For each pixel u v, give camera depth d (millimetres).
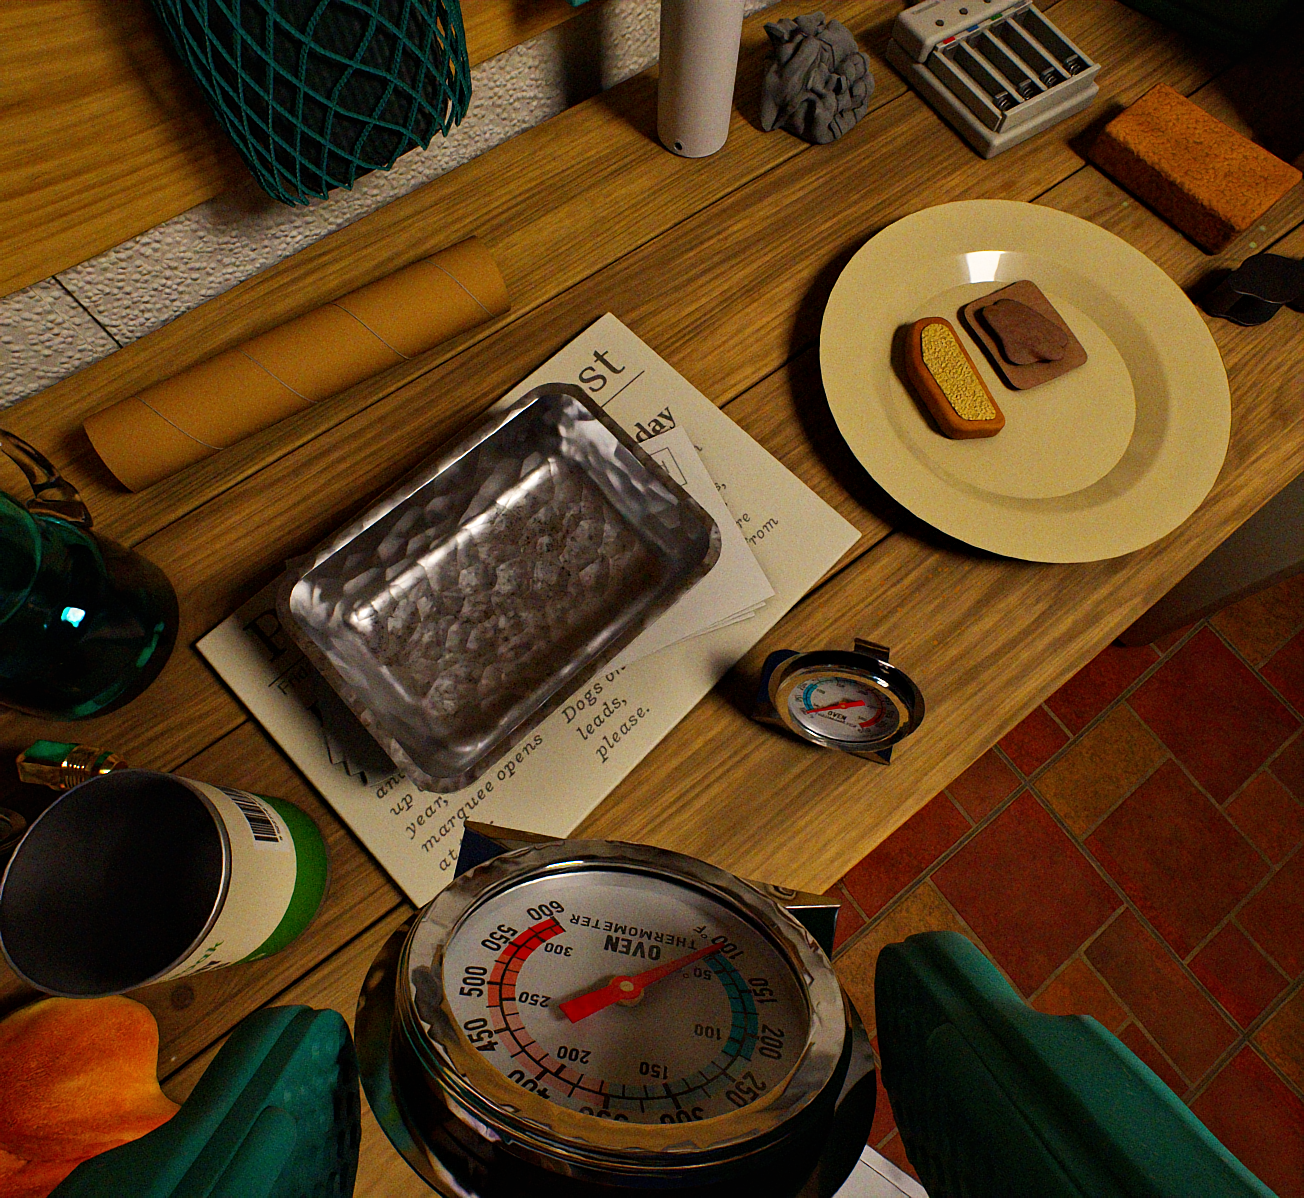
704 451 452
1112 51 578
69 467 444
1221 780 1295
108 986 276
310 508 441
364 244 499
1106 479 460
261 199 482
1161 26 586
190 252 479
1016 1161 67
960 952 97
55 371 485
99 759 353
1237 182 506
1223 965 1205
